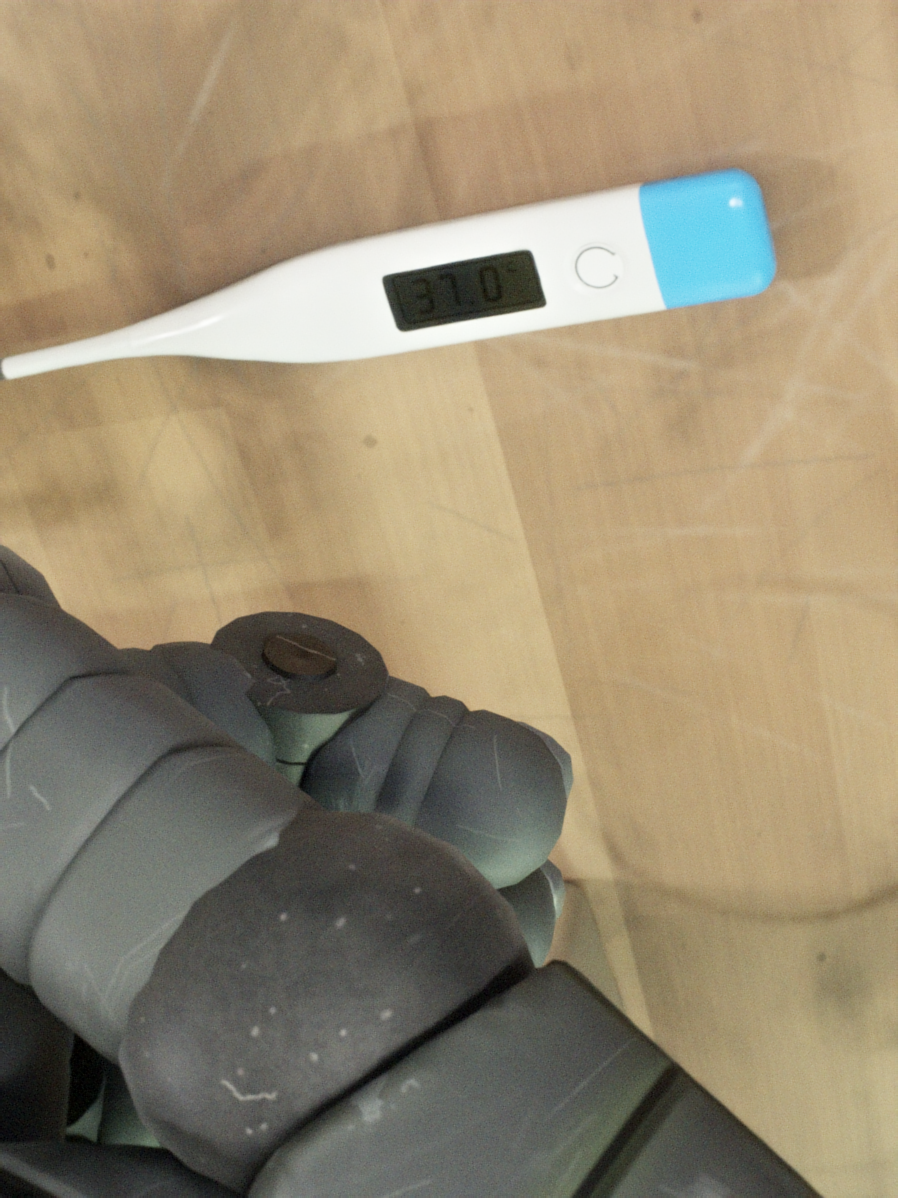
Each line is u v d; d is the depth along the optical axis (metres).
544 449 0.257
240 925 0.081
